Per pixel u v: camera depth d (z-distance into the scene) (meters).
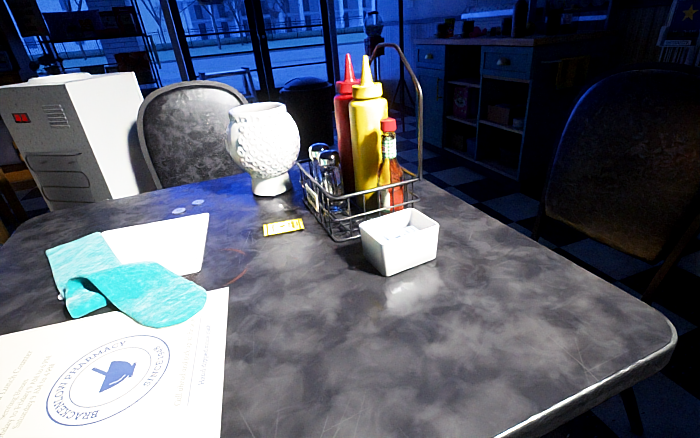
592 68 2.181
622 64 2.158
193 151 1.214
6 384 0.364
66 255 0.576
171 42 4.181
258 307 0.440
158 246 0.582
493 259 0.490
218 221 0.655
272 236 0.592
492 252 0.505
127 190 1.293
